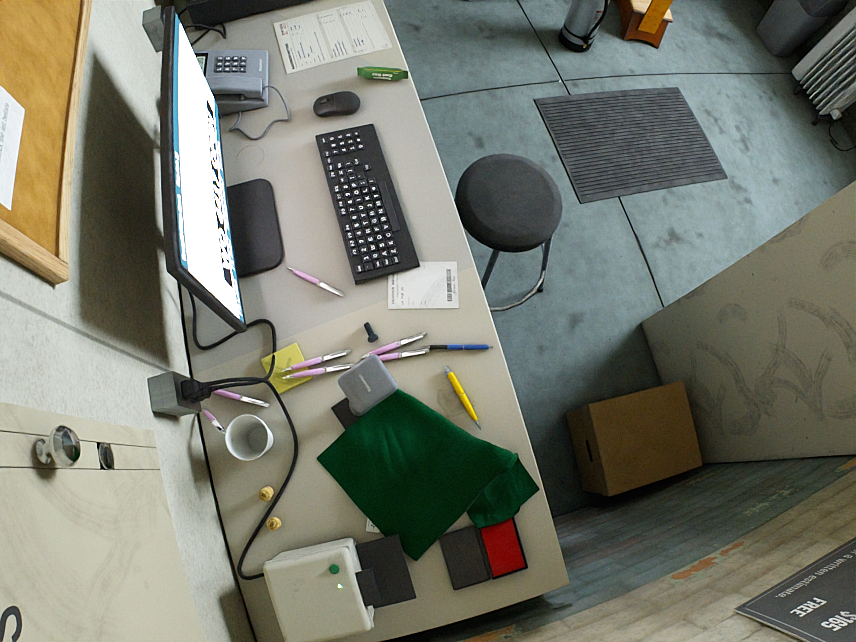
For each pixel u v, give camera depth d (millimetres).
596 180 2154
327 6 1212
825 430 1076
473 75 2284
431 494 880
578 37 2275
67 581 291
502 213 1392
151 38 987
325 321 976
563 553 1251
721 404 1549
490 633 844
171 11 681
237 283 858
